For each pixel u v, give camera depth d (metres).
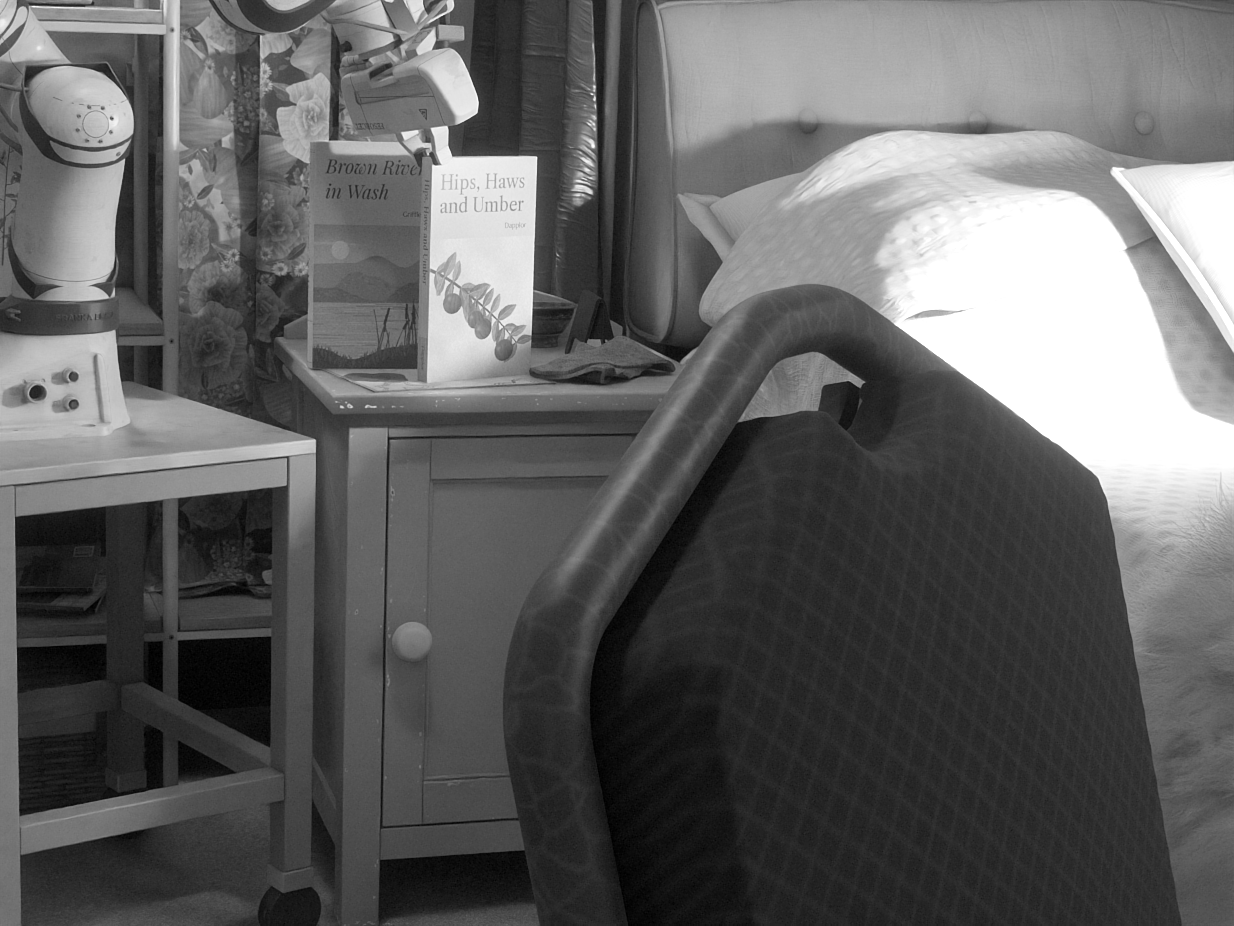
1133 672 0.985
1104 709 0.933
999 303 2.450
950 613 0.812
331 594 2.701
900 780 0.754
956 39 3.077
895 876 0.742
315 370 2.648
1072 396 2.416
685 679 0.670
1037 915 0.830
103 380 2.474
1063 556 0.918
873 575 0.764
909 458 0.827
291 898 2.582
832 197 2.693
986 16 3.107
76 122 2.352
